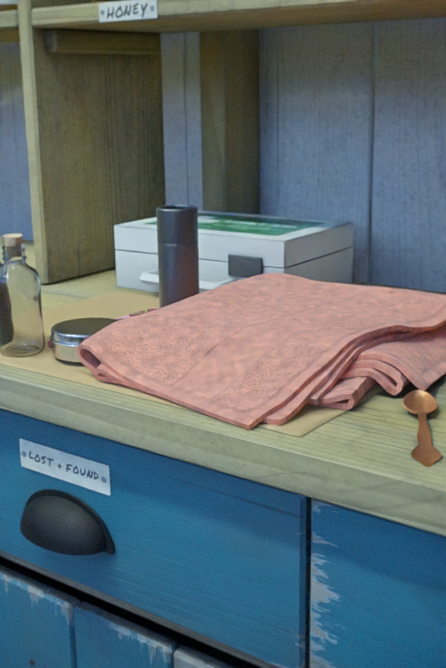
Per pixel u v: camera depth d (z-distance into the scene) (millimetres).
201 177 1284
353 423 621
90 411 684
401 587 570
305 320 742
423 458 558
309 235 954
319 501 595
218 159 1163
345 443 587
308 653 638
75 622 779
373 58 1096
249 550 639
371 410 645
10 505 794
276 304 797
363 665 601
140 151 1158
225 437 610
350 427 614
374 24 1086
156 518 688
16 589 820
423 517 532
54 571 776
